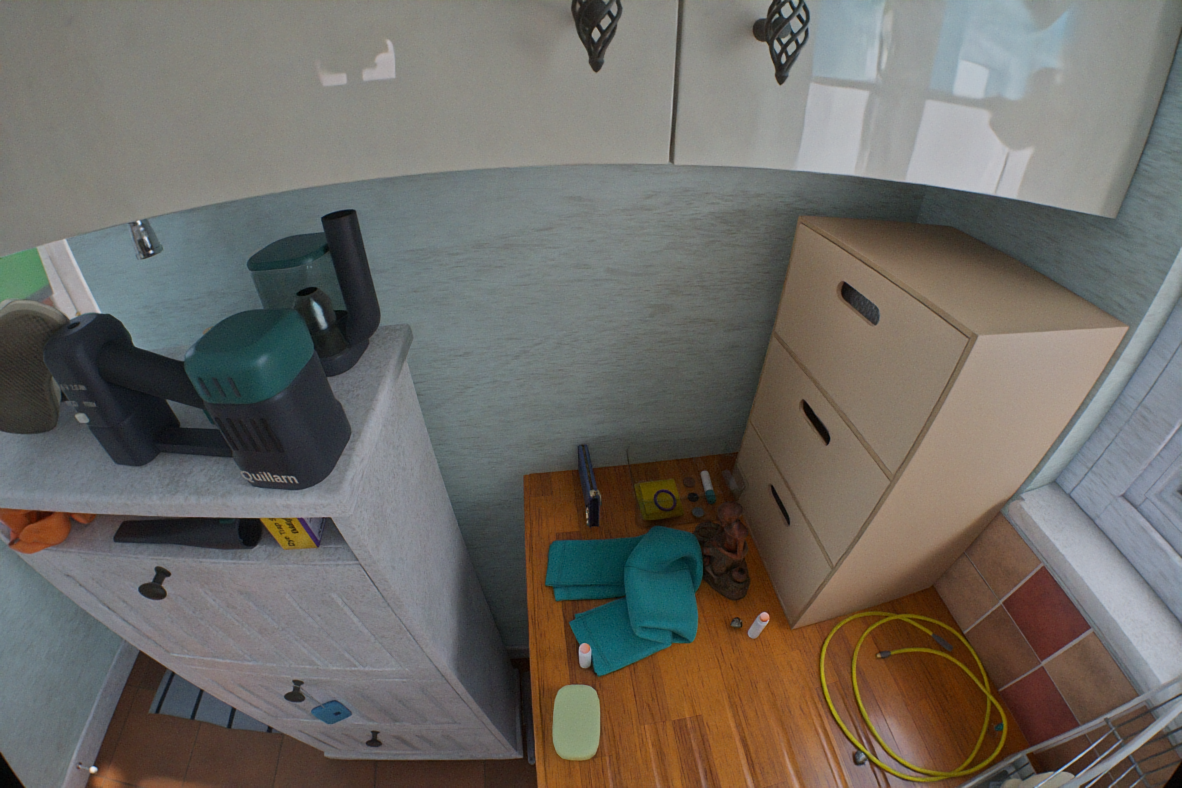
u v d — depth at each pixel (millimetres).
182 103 183
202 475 323
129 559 365
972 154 262
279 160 215
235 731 1012
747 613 589
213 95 186
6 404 283
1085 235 349
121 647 1067
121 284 488
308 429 308
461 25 193
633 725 469
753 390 770
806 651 535
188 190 211
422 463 601
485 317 619
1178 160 234
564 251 578
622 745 450
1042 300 338
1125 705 244
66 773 688
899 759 397
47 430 345
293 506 316
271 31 175
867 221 506
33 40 134
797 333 537
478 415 720
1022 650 414
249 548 382
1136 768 211
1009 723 403
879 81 229
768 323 689
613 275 608
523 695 1185
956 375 299
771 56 198
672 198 554
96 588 406
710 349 704
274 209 483
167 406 351
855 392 431
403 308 592
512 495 848
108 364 273
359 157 223
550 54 208
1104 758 269
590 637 558
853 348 430
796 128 245
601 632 564
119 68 162
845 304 437
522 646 1284
